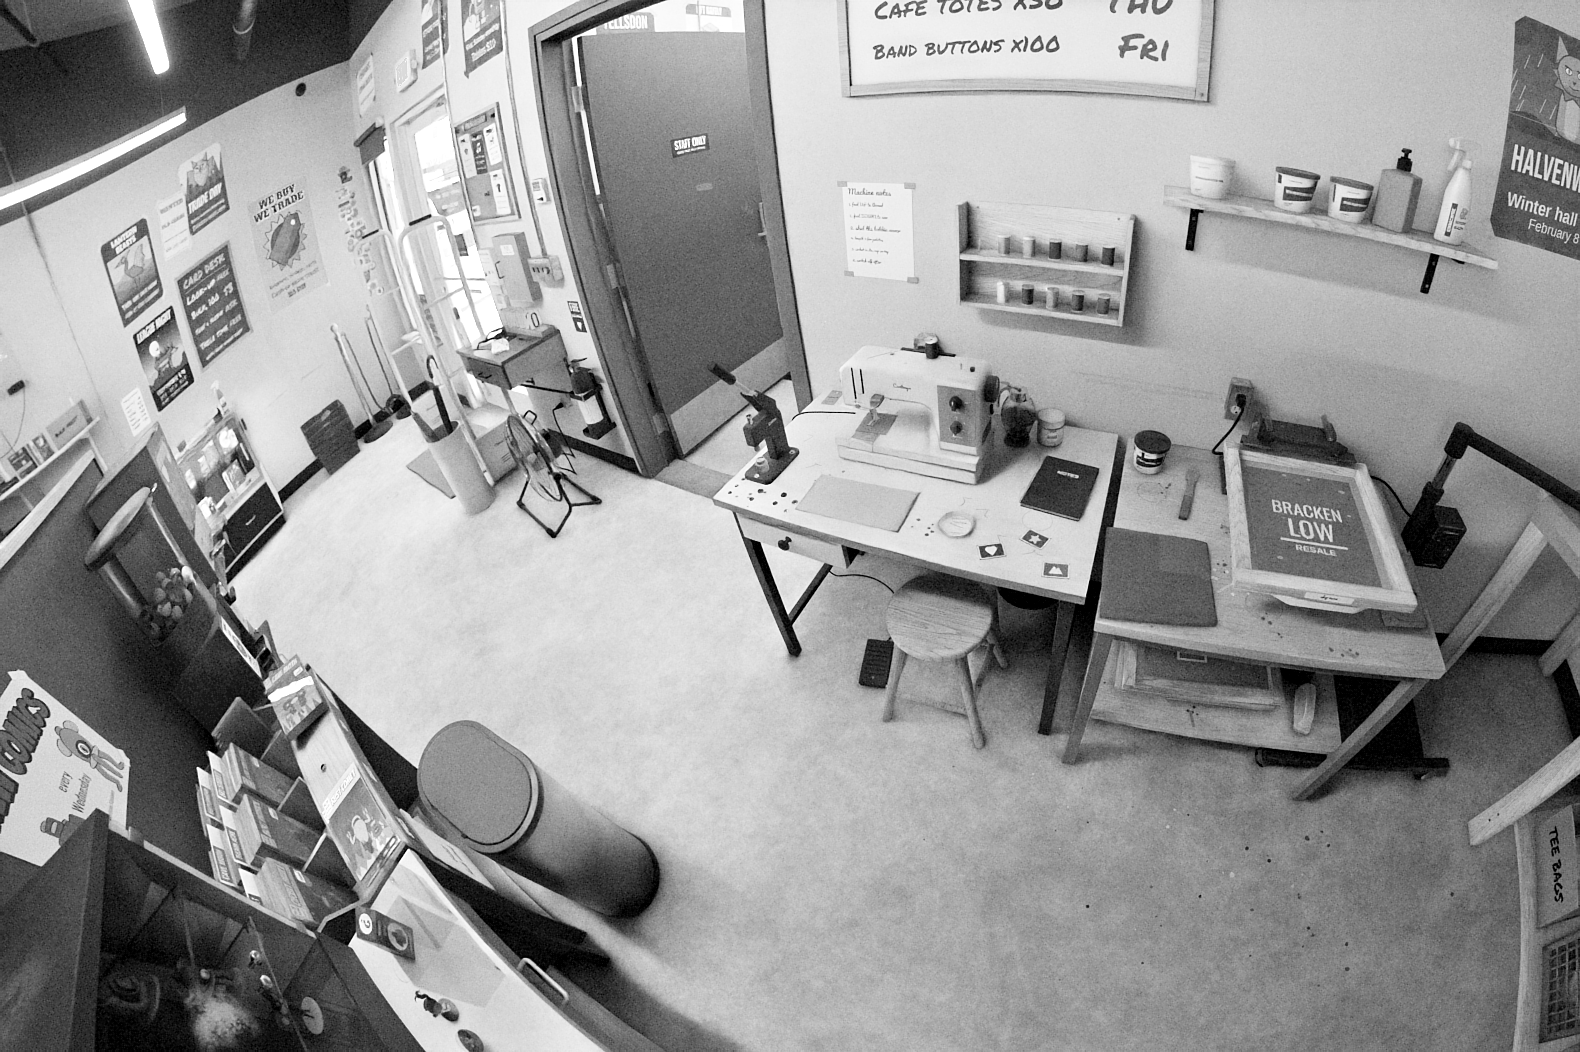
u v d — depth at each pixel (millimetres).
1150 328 1392
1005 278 1435
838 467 1447
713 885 1057
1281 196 1022
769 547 2188
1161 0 969
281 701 473
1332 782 1280
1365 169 1016
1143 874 1134
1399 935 808
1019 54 1123
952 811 1313
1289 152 1061
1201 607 1032
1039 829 1266
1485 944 652
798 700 1599
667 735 1433
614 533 2197
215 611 396
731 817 1239
